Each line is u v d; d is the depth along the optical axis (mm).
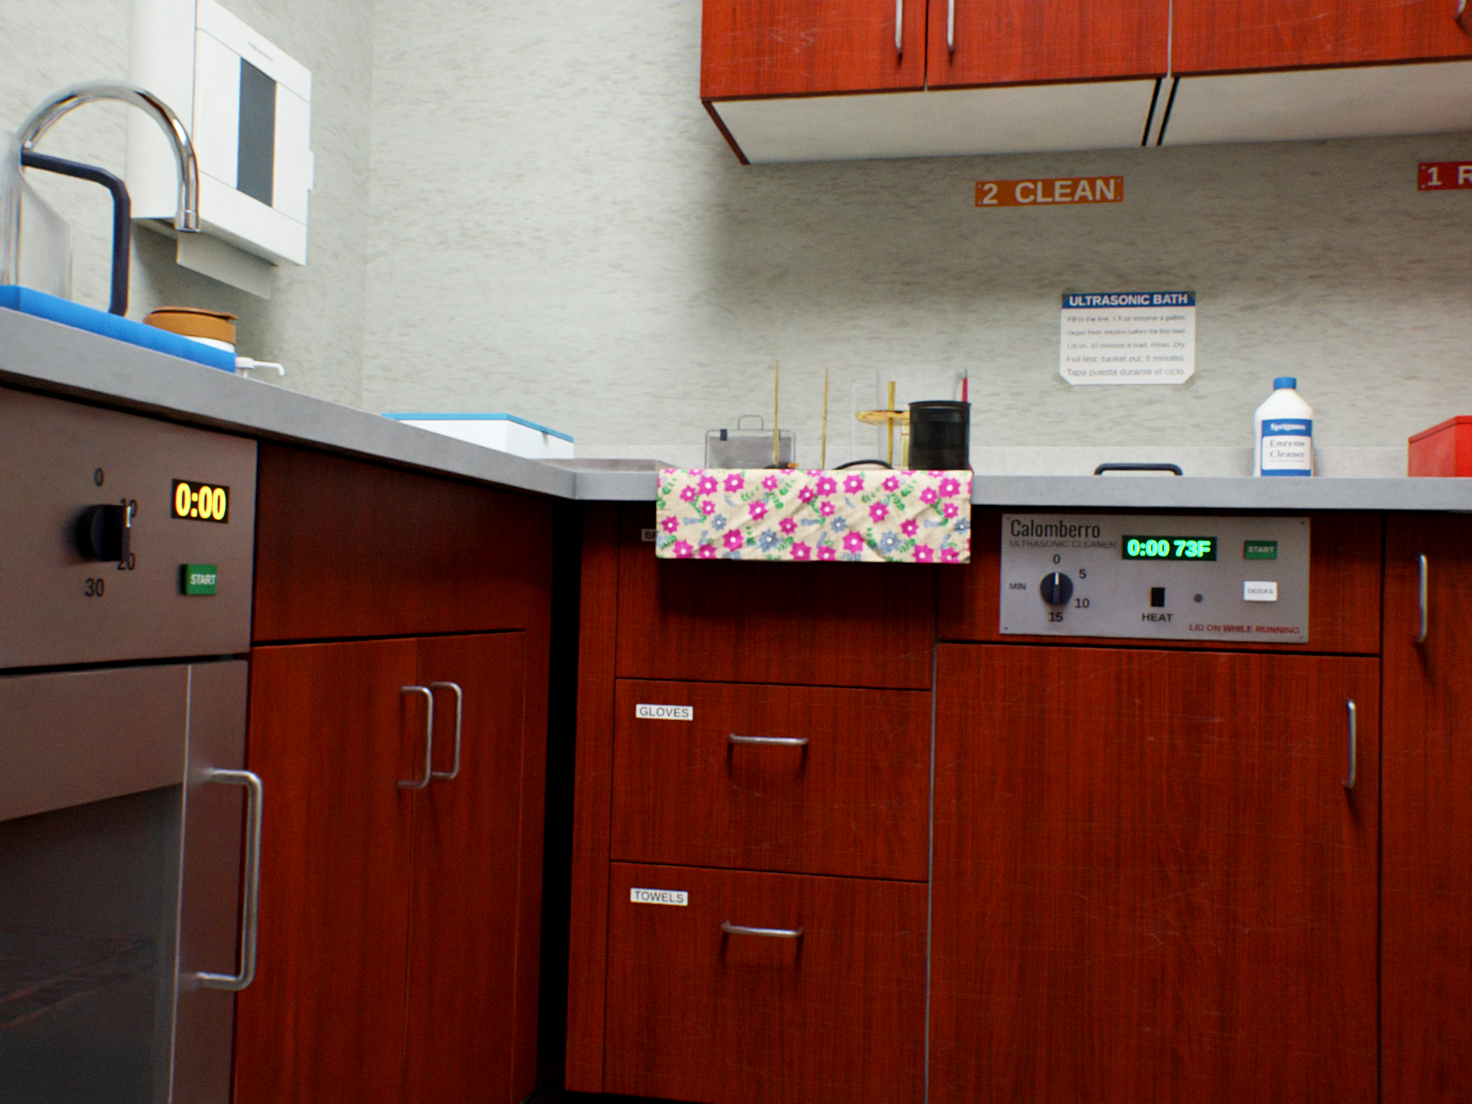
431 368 2556
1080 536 1741
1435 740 1652
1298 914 1676
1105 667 1731
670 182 2474
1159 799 1713
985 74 2037
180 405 991
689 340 2457
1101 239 2317
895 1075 1767
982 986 1749
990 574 1764
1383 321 2224
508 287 2530
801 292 2418
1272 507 1657
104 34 1867
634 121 2492
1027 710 1749
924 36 2058
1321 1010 1667
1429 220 2215
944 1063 1755
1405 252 2221
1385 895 1657
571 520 2422
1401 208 2224
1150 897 1711
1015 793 1748
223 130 1945
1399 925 1653
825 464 2381
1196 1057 1694
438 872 1542
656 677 1849
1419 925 1649
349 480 1324
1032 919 1739
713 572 1838
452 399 2545
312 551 1260
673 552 1797
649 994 1836
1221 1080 1688
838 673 1800
